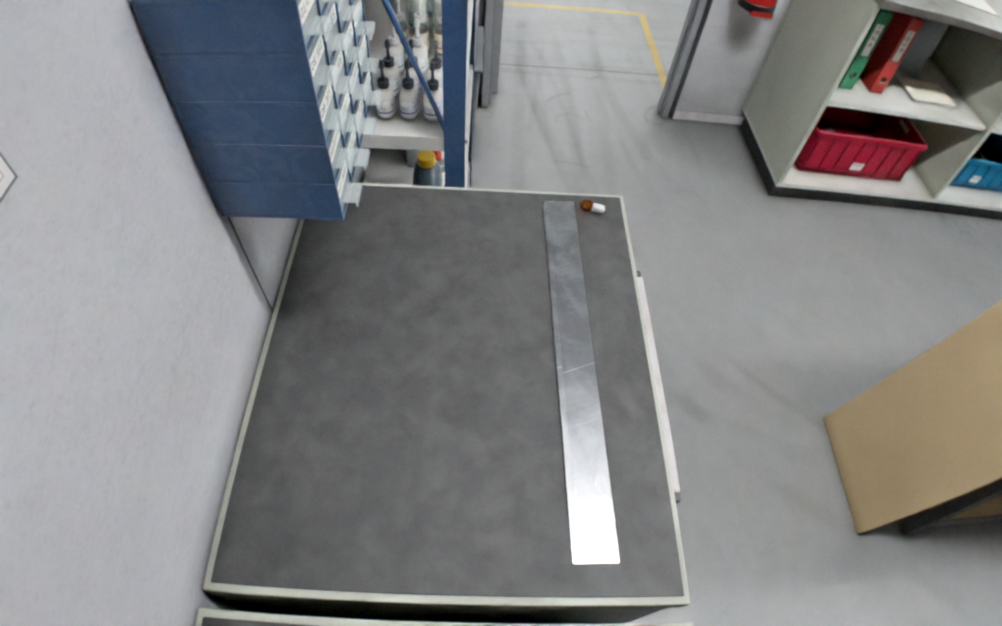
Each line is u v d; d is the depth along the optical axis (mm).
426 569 659
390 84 1059
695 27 2217
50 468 385
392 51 1095
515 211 1008
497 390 800
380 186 1026
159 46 479
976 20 1566
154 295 531
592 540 686
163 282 547
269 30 472
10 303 343
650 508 715
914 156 2177
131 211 484
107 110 435
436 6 1162
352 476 718
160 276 541
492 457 743
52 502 386
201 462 642
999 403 1168
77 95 395
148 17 455
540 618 772
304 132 566
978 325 1250
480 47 2053
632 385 817
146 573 517
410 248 944
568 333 860
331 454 733
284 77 512
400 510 697
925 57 2010
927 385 1378
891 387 1494
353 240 948
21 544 350
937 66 2184
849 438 1620
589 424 775
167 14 454
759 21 2184
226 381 709
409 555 667
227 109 540
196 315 622
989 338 1216
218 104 534
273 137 571
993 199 2299
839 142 2145
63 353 400
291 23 467
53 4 351
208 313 652
